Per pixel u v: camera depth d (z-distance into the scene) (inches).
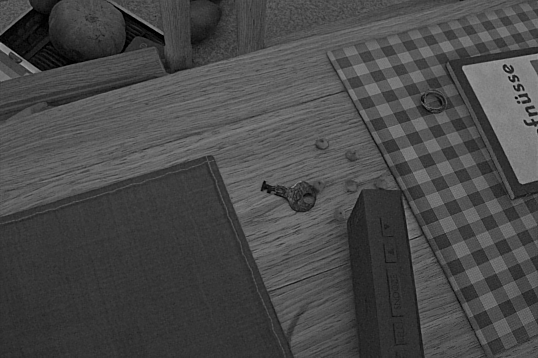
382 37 24.43
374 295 16.94
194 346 18.33
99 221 19.96
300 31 39.75
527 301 19.59
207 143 21.64
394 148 21.92
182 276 19.32
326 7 64.67
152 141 21.53
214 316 18.82
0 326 18.12
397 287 17.03
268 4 64.29
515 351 18.92
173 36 36.01
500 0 26.01
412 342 16.37
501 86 23.21
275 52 23.68
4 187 20.33
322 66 23.53
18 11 61.89
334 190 21.14
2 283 18.74
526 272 20.07
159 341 18.31
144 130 21.71
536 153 21.92
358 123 22.45
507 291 19.72
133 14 60.79
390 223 17.92
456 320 19.30
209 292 19.16
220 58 60.58
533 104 22.94
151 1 63.47
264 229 20.31
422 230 20.67
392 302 16.83
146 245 19.67
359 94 22.89
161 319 18.62
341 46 24.05
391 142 22.03
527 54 24.09
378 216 18.04
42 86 36.52
